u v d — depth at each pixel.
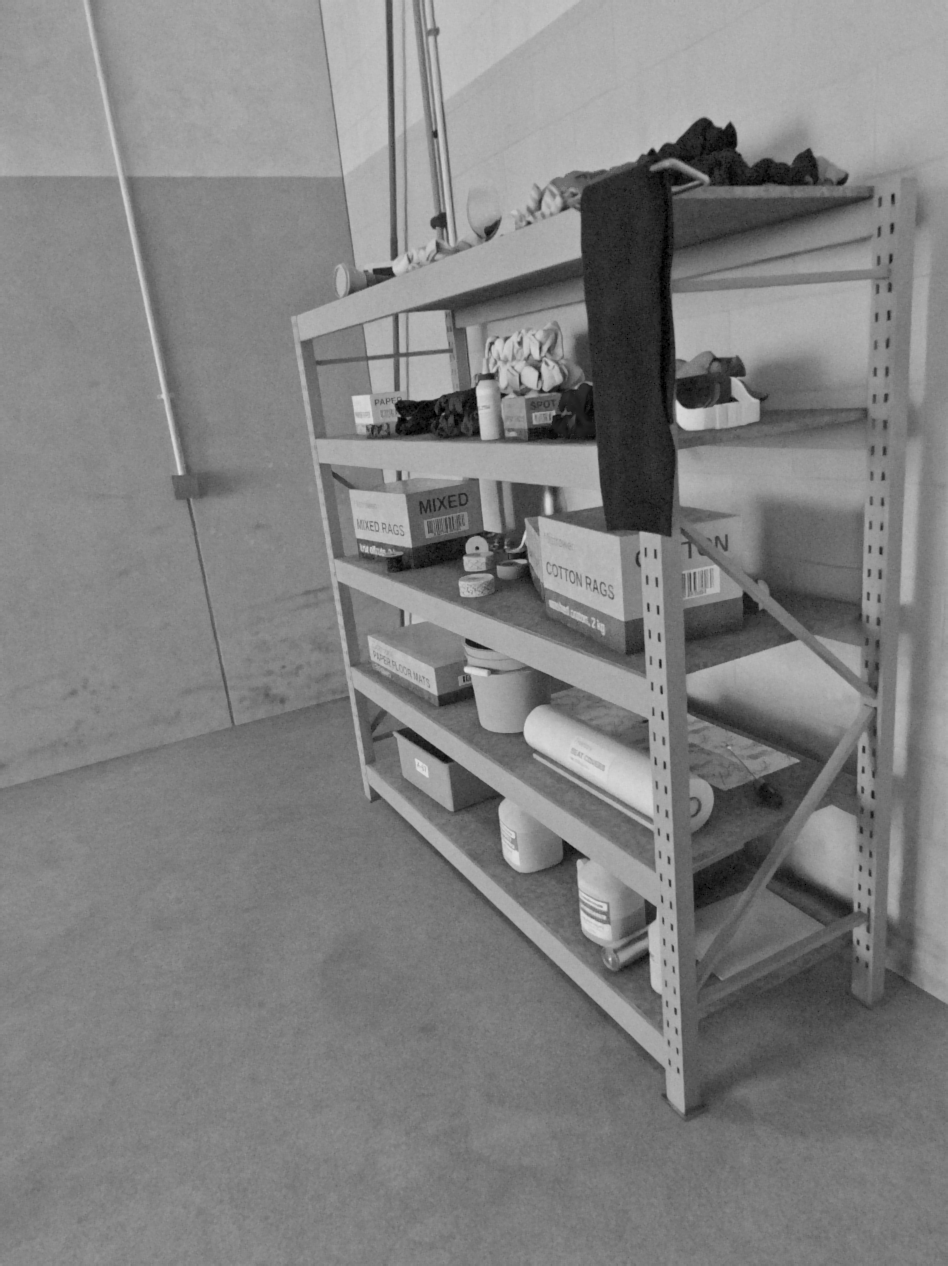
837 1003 2.095
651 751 1.633
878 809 1.919
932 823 1.976
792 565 2.169
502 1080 1.976
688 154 1.816
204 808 3.482
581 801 2.030
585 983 2.103
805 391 2.014
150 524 3.956
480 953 2.420
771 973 1.987
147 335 3.785
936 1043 1.946
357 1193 1.737
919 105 1.637
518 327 3.018
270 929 2.636
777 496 2.159
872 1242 1.534
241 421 4.046
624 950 2.041
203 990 2.393
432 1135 1.851
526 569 2.491
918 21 1.604
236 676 4.294
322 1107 1.956
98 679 3.994
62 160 3.505
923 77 1.618
